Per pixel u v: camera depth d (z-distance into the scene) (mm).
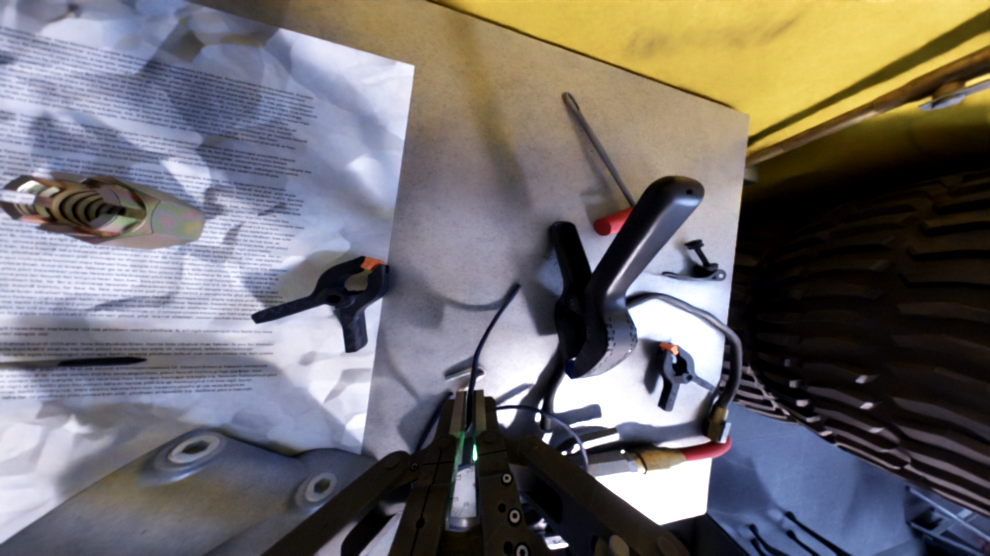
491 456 81
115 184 102
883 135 262
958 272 202
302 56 137
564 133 180
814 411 314
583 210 185
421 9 153
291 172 136
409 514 58
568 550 1135
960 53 174
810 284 297
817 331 281
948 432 208
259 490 106
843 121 213
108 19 116
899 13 153
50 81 112
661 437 208
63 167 113
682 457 192
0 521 110
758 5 154
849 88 208
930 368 206
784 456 1593
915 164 309
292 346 138
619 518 61
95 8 115
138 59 119
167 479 95
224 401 130
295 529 56
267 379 135
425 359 157
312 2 138
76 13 114
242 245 131
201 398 128
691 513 218
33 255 111
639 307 200
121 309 119
